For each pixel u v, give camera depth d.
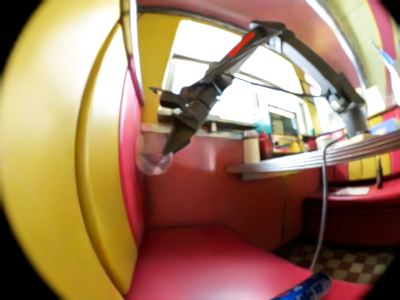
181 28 0.817
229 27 1.005
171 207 0.520
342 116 0.196
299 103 1.208
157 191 0.517
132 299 0.078
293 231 0.723
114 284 0.062
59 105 0.057
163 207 0.507
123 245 0.135
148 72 0.628
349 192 0.535
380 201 0.226
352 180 0.638
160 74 0.651
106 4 0.072
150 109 0.590
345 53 1.253
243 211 0.630
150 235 0.376
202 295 0.128
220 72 0.292
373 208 0.263
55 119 0.054
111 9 0.093
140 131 0.550
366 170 0.520
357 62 1.205
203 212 0.562
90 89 0.118
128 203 0.233
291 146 0.646
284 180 0.780
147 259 0.229
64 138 0.067
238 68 0.334
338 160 0.171
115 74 0.197
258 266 0.212
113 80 0.191
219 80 0.313
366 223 0.278
